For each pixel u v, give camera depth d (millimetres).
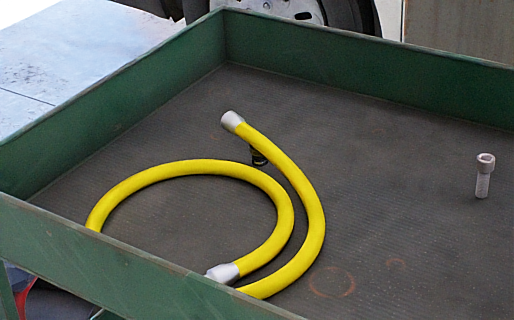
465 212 800
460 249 753
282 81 1053
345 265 742
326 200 828
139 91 973
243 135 866
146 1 2753
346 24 2331
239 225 800
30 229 723
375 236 775
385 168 872
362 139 924
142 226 807
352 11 2314
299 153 905
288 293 715
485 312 683
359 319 683
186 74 1047
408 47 943
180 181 870
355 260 747
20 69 3098
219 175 876
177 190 857
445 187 837
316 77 1046
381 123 951
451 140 913
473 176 851
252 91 1034
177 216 818
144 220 815
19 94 2924
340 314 689
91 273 701
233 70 1086
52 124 862
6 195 723
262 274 738
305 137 933
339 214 807
